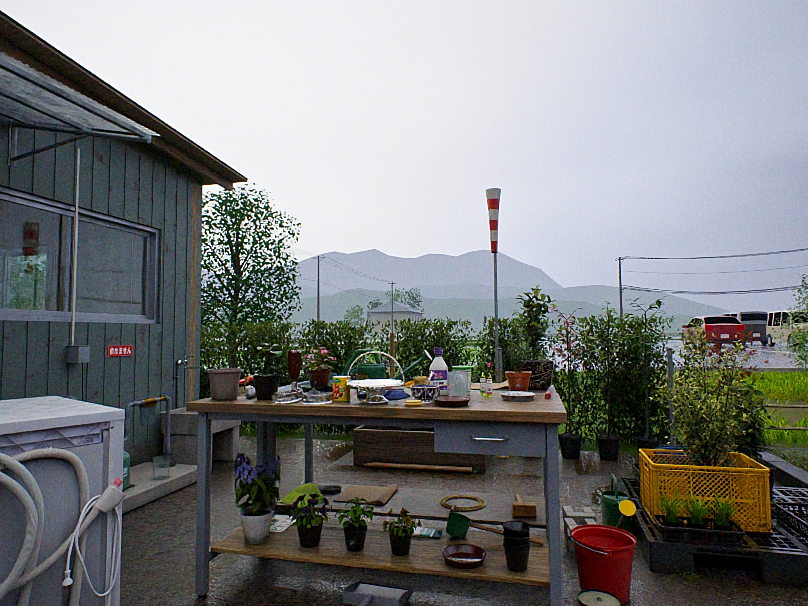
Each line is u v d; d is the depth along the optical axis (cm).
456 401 198.6
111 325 384.9
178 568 245.9
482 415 191.0
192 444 417.7
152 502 343.2
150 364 422.2
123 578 236.2
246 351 596.9
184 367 451.0
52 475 145.2
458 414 193.1
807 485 337.0
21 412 156.3
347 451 487.1
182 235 465.5
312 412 206.7
